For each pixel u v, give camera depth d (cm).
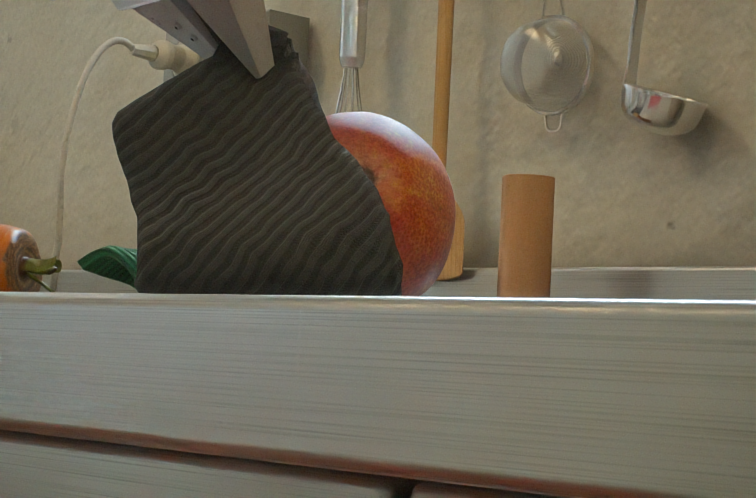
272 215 52.6
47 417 48.5
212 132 55.1
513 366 36.1
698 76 118.3
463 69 134.8
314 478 45.4
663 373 33.3
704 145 117.4
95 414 46.8
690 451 32.7
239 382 42.6
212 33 56.7
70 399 47.8
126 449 51.6
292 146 54.8
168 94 55.3
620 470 33.9
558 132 127.1
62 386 48.1
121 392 46.1
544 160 127.8
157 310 45.3
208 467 48.6
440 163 58.3
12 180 181.4
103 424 46.5
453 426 37.2
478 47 133.8
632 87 114.6
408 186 55.9
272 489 46.5
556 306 35.5
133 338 45.9
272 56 56.6
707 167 117.0
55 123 176.4
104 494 52.0
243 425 42.3
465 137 134.0
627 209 121.6
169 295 45.3
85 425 47.1
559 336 35.3
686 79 119.0
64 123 175.2
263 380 41.9
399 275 51.7
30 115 180.0
